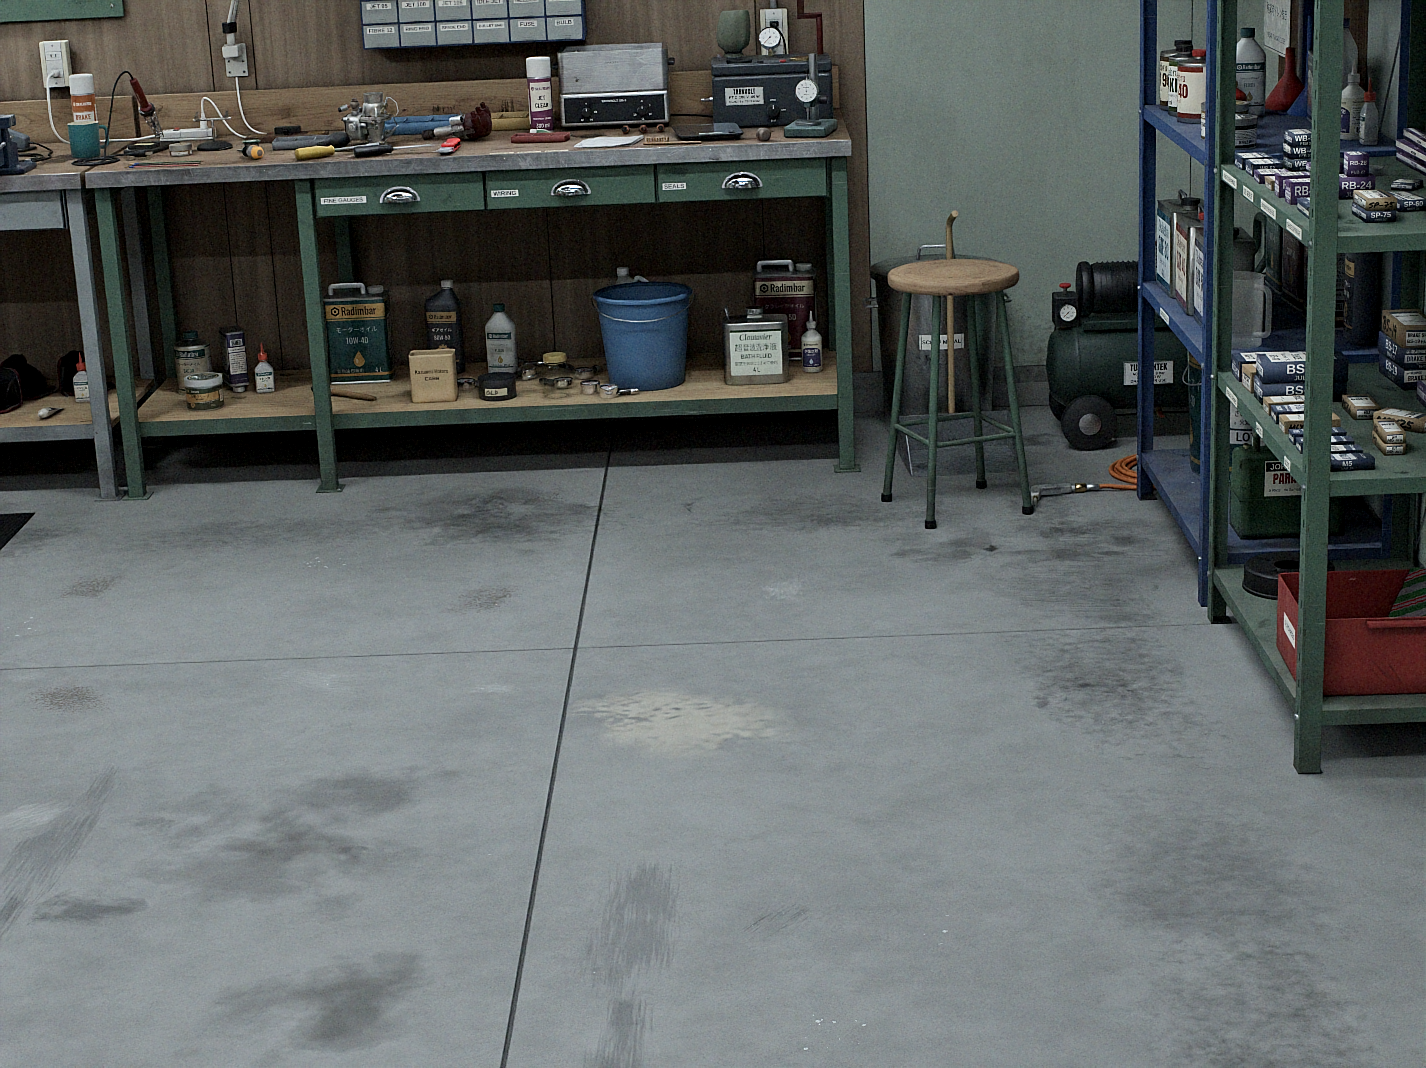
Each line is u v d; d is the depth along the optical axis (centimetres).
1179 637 515.0
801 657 513.0
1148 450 612.6
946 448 667.2
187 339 677.1
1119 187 690.6
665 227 694.5
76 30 678.9
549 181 627.7
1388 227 420.1
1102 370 655.5
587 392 659.6
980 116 685.0
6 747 481.8
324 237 695.6
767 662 510.9
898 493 628.1
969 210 692.7
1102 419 657.0
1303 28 582.7
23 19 676.5
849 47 679.5
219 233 695.5
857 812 434.5
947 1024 358.9
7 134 628.5
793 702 488.0
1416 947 375.5
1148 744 459.0
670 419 711.1
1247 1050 347.6
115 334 640.6
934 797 439.4
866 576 563.5
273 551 601.9
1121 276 654.7
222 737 482.4
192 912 406.0
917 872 409.5
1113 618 528.3
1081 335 657.6
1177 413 694.5
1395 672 443.4
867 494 628.4
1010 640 517.7
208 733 484.8
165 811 447.6
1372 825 419.5
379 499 643.0
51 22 678.2
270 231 696.3
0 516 641.4
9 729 491.3
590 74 655.5
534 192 628.5
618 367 661.1
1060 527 593.9
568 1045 357.6
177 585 578.7
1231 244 502.3
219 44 679.9
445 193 628.6
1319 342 418.9
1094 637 517.2
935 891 402.2
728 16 657.7
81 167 634.8
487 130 647.3
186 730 486.8
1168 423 684.2
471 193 628.6
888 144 687.4
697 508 622.6
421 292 700.2
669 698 492.9
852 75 681.8
